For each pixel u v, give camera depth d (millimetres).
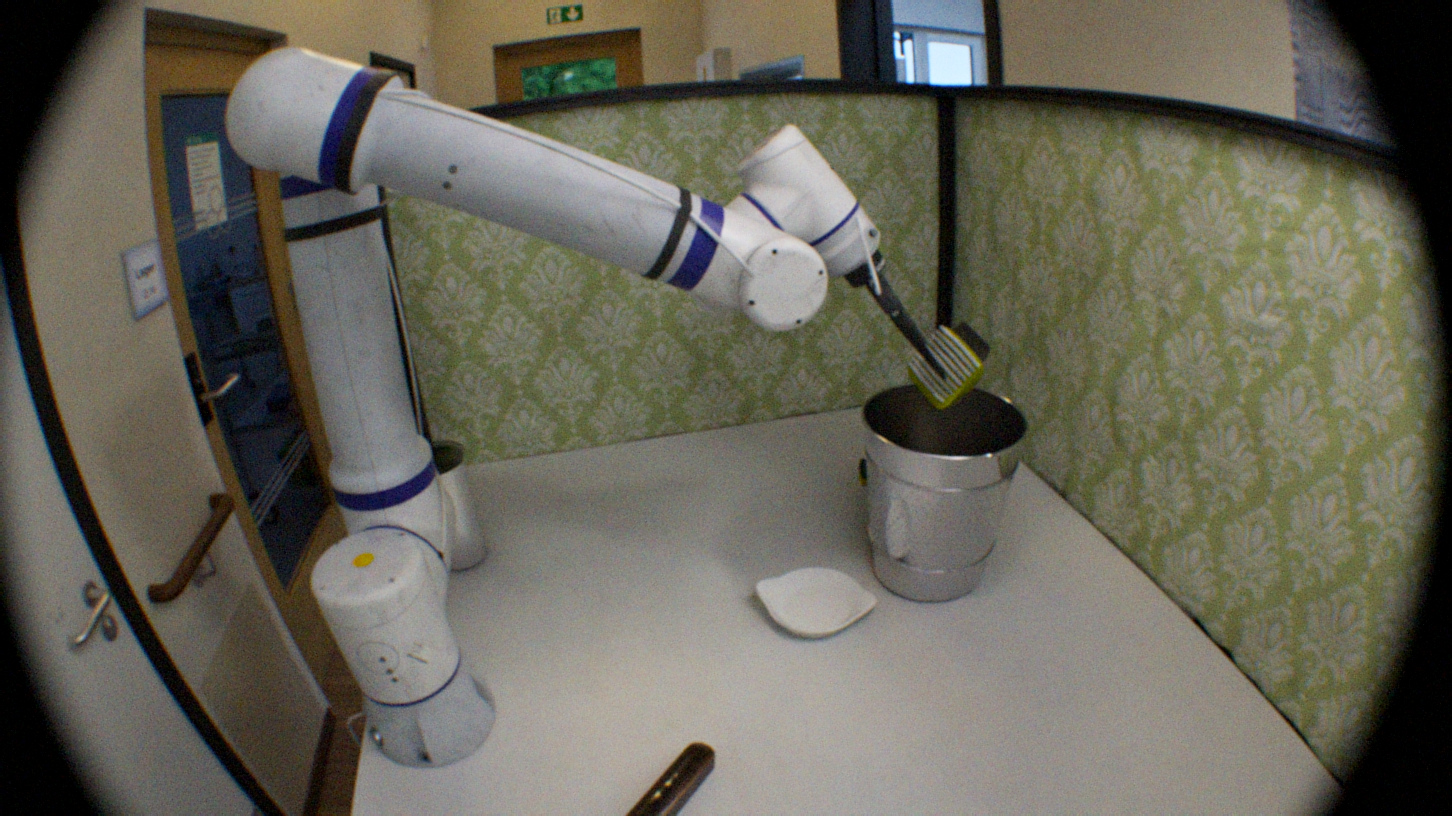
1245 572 750
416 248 1315
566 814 705
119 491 919
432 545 841
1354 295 506
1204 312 808
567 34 4481
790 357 1608
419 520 848
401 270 1329
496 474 1485
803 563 1145
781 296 696
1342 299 532
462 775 751
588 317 1457
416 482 835
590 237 641
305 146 512
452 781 740
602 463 1507
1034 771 693
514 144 590
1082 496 1182
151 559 997
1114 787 634
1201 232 781
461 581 1137
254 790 1117
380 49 2914
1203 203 762
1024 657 880
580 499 1375
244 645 1316
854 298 1574
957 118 1400
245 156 509
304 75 490
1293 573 647
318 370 739
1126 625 894
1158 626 874
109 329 919
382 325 762
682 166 1371
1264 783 541
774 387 1623
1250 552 740
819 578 1082
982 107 1291
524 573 1157
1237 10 655
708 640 990
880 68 2309
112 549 850
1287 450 663
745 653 960
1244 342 730
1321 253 552
